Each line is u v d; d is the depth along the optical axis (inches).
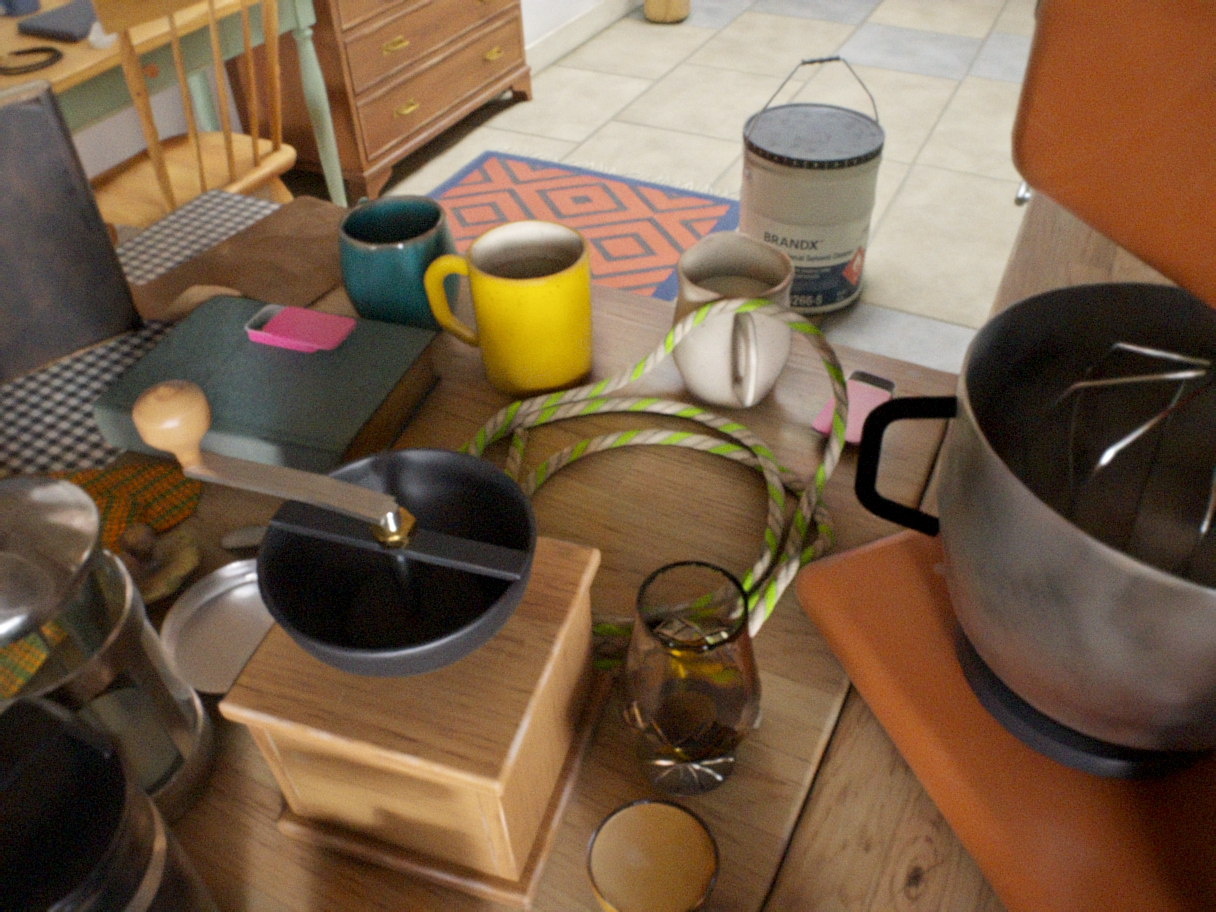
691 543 22.19
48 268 26.77
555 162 118.64
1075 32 11.41
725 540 22.22
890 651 18.11
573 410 25.50
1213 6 10.02
